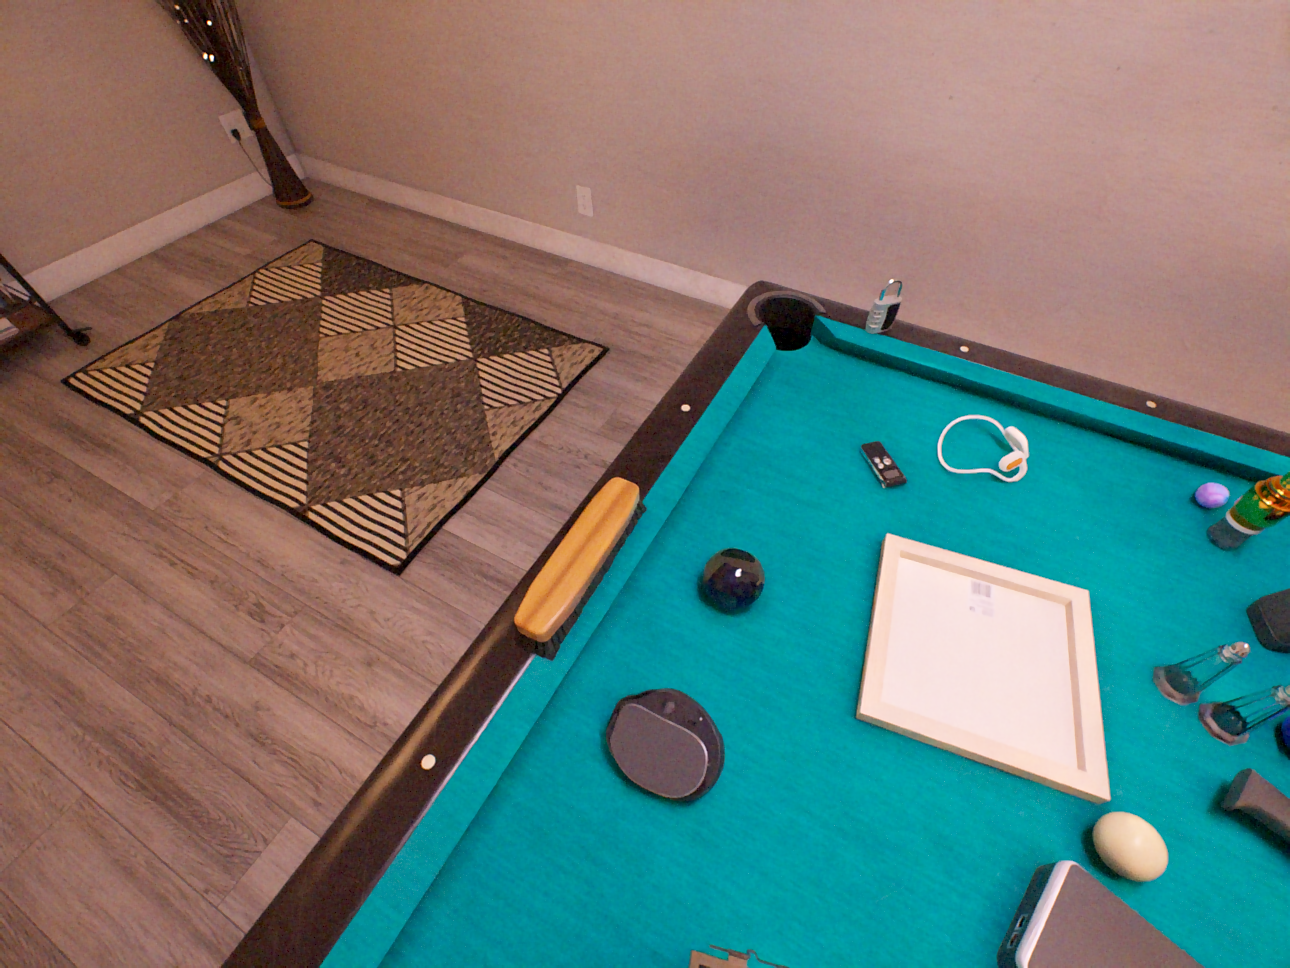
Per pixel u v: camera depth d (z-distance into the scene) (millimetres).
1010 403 990
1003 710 666
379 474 1840
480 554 1670
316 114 2808
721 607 746
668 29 1827
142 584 1599
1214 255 1575
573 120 2193
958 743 627
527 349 2236
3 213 2216
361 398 2056
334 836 553
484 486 1826
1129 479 887
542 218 2588
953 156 1701
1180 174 1496
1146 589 769
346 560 1653
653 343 2281
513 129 2344
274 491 1794
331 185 3087
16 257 2290
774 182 1997
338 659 1473
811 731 652
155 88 2474
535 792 611
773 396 995
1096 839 566
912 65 1602
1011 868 573
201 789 1285
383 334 2284
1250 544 815
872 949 533
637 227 2385
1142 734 654
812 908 552
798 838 587
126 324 2322
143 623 1528
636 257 2474
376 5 2253
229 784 1292
